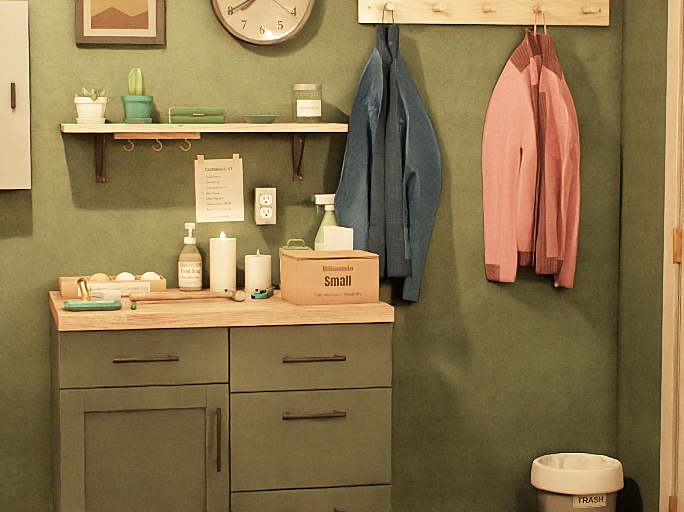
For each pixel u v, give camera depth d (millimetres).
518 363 5102
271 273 4912
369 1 4887
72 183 4765
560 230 5001
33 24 4703
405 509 5065
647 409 4942
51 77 4726
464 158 5009
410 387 5035
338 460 4431
